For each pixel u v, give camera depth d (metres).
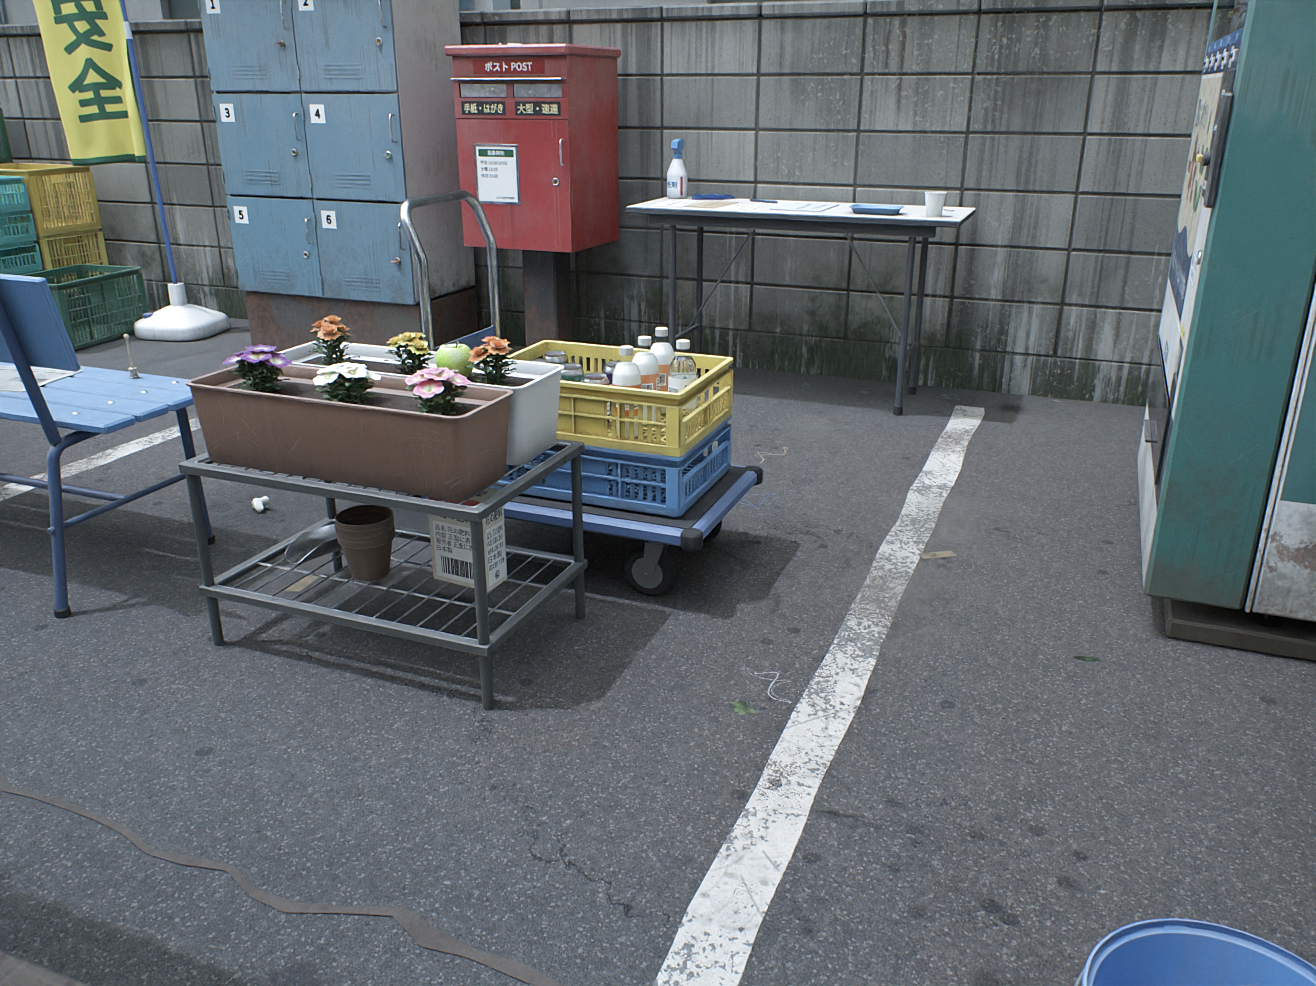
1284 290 1.973
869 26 3.886
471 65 3.956
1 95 5.580
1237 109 1.908
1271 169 1.919
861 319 4.252
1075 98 3.712
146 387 2.558
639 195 4.433
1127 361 3.929
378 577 2.235
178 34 5.036
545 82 3.869
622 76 4.301
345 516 2.252
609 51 4.083
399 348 2.216
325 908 1.534
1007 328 4.051
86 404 2.420
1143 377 3.926
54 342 2.164
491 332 2.759
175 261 5.503
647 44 4.214
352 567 2.221
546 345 2.755
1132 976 1.184
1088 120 3.725
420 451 1.901
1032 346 4.038
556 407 2.190
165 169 5.330
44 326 2.149
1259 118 1.900
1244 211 1.956
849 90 3.985
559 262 4.320
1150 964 1.186
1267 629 2.235
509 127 3.981
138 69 5.191
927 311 4.143
